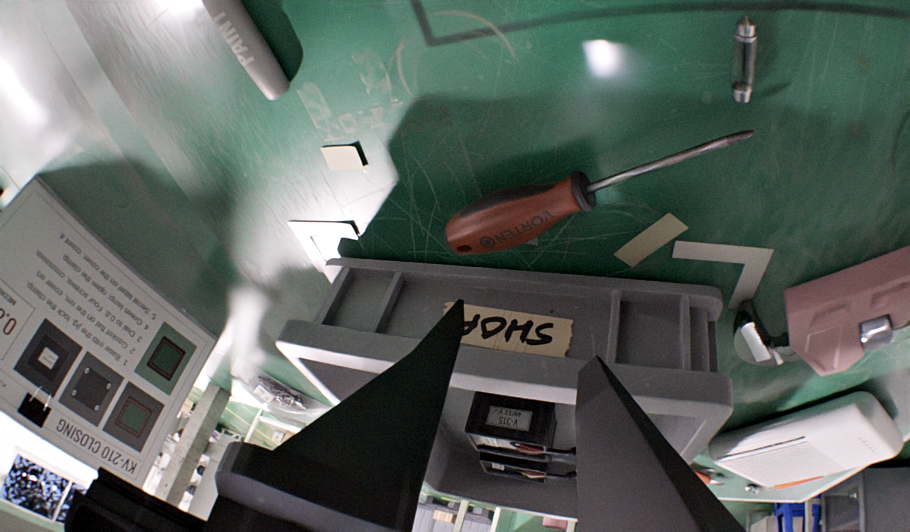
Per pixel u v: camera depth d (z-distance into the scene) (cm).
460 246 21.3
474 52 15.5
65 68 20.4
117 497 5.7
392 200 23.2
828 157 13.8
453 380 20.7
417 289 25.7
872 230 15.3
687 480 9.2
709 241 19.3
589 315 22.2
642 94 14.9
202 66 18.7
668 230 19.5
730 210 17.6
